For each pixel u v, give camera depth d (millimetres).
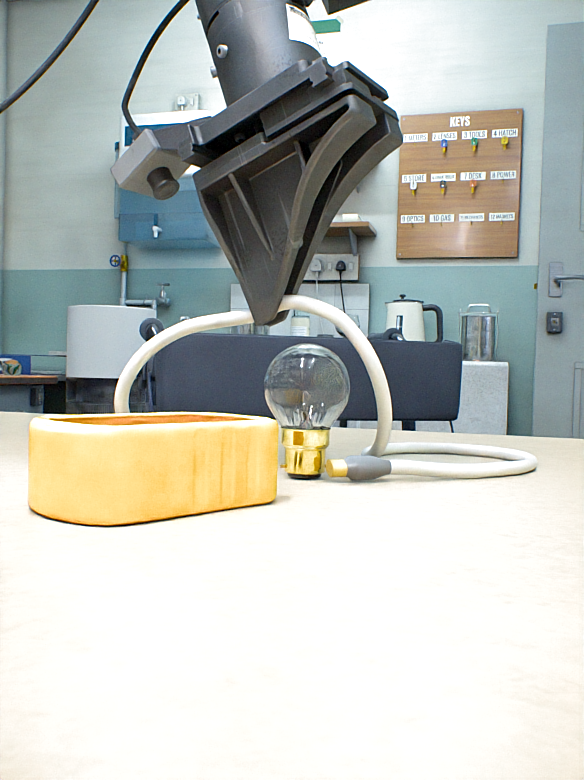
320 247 2989
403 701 131
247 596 189
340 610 180
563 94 2619
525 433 2799
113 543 241
